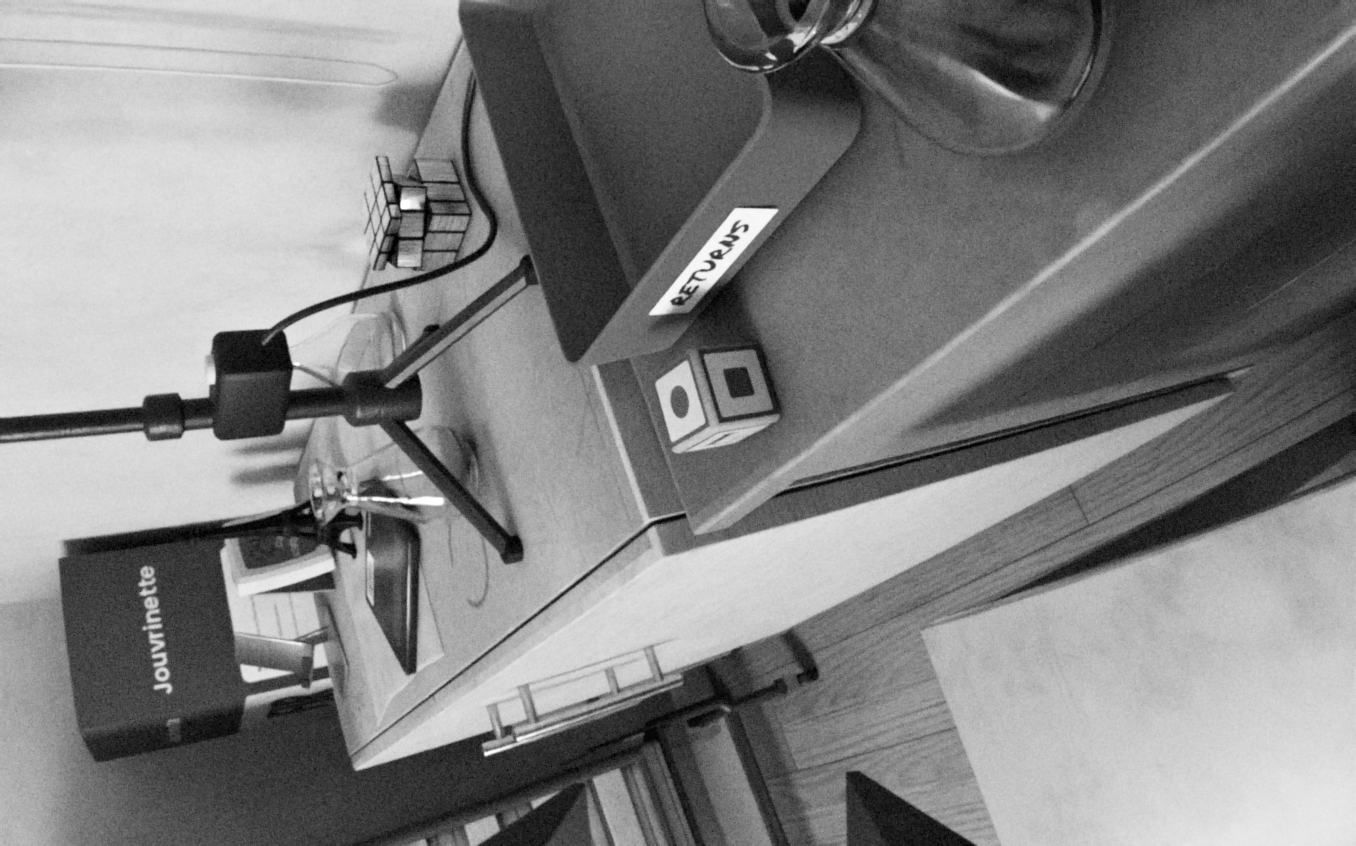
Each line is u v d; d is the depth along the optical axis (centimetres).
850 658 144.0
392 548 72.6
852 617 143.4
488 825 110.3
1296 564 25.5
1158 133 22.2
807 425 33.1
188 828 114.0
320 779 129.1
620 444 43.9
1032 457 62.6
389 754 92.4
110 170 57.8
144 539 115.3
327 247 76.4
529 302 51.7
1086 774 31.3
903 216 29.2
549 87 46.7
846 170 31.1
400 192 55.8
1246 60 20.2
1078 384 50.3
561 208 42.2
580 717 71.8
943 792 128.5
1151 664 29.3
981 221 26.7
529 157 43.2
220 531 79.2
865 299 30.6
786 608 100.8
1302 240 41.1
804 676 147.3
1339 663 24.3
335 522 83.9
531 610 53.3
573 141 45.2
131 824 109.7
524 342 52.4
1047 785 32.6
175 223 65.4
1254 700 26.4
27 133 51.5
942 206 27.9
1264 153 26.9
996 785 34.6
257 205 67.9
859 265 30.8
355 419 49.6
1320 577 24.9
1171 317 44.1
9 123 50.1
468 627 62.4
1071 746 31.8
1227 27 20.5
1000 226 26.2
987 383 40.2
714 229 31.3
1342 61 19.4
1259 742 26.2
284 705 118.0
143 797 112.9
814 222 32.5
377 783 133.5
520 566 54.3
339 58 58.6
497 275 55.3
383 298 75.5
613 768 123.7
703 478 38.5
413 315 69.0
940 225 28.0
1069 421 66.7
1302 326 72.8
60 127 52.5
